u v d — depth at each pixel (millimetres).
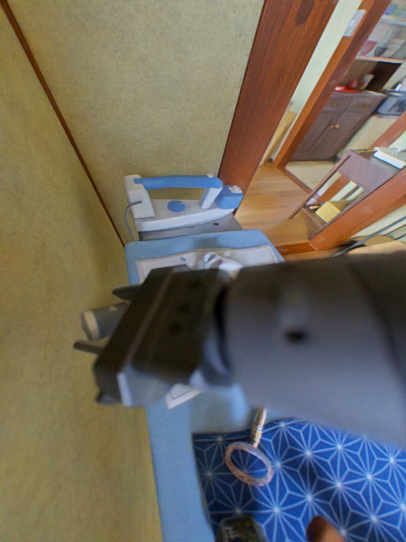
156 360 86
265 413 226
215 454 208
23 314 150
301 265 74
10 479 109
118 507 229
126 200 588
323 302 55
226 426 224
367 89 1997
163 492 190
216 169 547
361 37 1336
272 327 59
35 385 145
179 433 218
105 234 525
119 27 275
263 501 189
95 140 410
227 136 461
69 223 288
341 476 204
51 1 245
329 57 1499
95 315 152
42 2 244
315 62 1608
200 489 192
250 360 60
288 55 337
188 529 176
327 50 1502
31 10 248
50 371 166
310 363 51
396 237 1357
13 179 178
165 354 86
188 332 89
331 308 53
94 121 377
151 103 368
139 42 292
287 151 2117
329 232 1312
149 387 99
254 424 221
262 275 76
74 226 306
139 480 324
